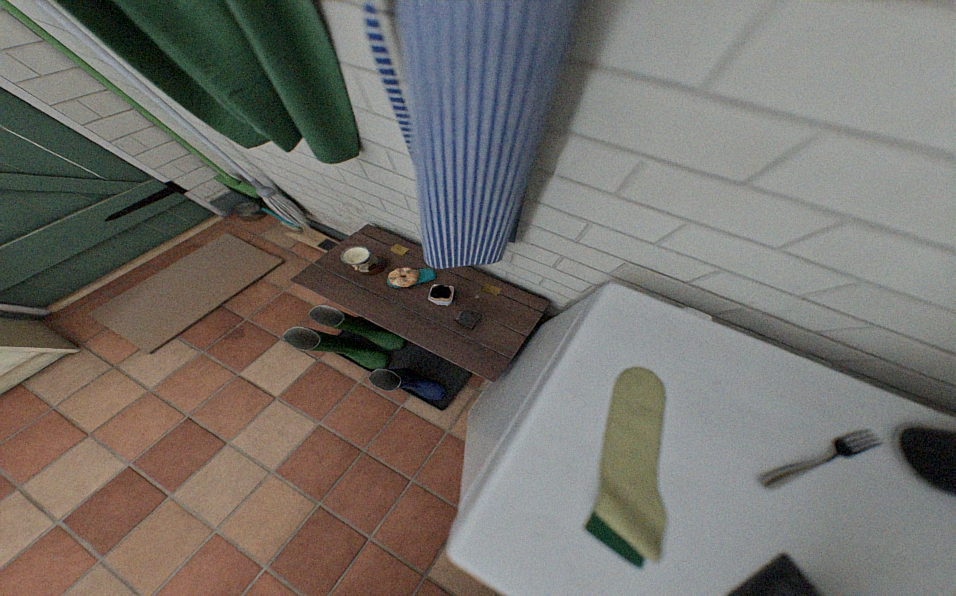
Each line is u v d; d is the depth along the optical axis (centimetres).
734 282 41.7
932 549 28.5
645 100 25.4
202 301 120.7
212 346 112.6
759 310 45.0
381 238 91.6
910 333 35.6
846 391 36.6
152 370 106.6
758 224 31.4
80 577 78.0
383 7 28.5
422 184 32.5
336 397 105.3
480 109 21.7
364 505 89.4
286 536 84.6
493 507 28.3
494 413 53.3
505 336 76.4
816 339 45.1
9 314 105.7
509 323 78.4
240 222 146.4
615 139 30.0
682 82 23.0
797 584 25.4
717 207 31.8
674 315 41.1
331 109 45.0
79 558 79.7
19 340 97.0
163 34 29.2
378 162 57.3
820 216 27.6
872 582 27.0
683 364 37.3
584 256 54.1
